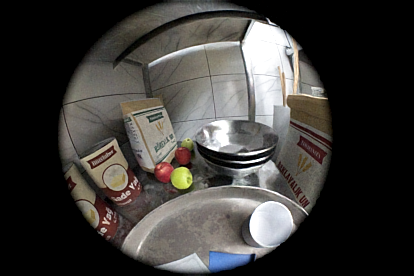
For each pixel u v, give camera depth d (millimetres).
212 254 59
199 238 98
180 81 533
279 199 104
